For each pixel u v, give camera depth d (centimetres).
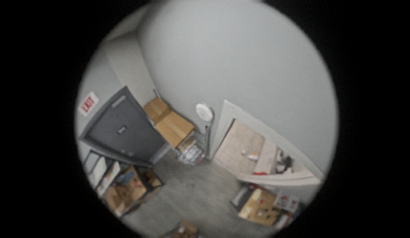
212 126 61.4
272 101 20.4
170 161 196.8
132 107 86.4
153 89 92.5
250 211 68.9
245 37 12.3
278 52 9.9
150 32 24.5
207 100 43.8
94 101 27.8
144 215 77.7
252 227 66.2
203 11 9.6
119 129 77.6
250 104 27.6
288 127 20.3
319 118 8.6
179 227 72.3
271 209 59.6
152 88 94.4
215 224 90.6
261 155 187.7
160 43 29.9
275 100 19.4
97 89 27.7
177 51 29.5
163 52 35.1
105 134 55.7
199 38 19.4
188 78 40.4
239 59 18.7
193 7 8.6
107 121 55.5
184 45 24.9
